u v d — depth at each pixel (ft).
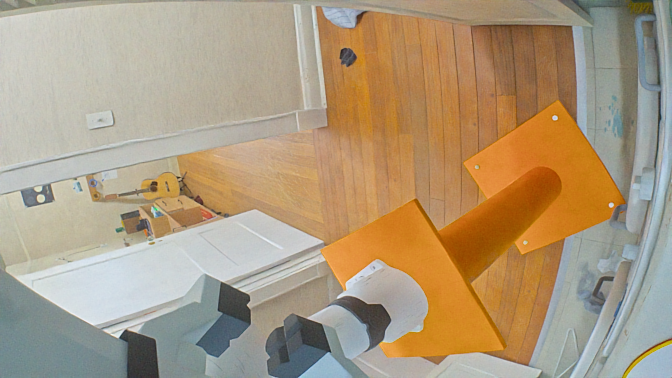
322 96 6.622
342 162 6.722
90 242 12.715
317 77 6.522
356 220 6.811
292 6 6.057
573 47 3.276
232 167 10.530
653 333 0.897
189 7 4.881
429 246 1.897
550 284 4.037
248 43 5.622
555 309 3.988
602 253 3.425
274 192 8.941
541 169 3.750
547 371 4.111
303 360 0.284
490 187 4.488
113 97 4.376
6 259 10.188
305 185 7.824
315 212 7.787
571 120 3.473
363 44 5.636
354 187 6.639
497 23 3.736
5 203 10.232
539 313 4.201
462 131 4.693
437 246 1.854
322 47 6.375
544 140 3.784
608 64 3.013
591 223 3.475
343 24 5.672
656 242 0.942
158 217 11.659
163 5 4.616
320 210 7.627
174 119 5.006
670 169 0.963
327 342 0.301
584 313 3.645
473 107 4.477
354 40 5.755
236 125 5.615
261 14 5.691
